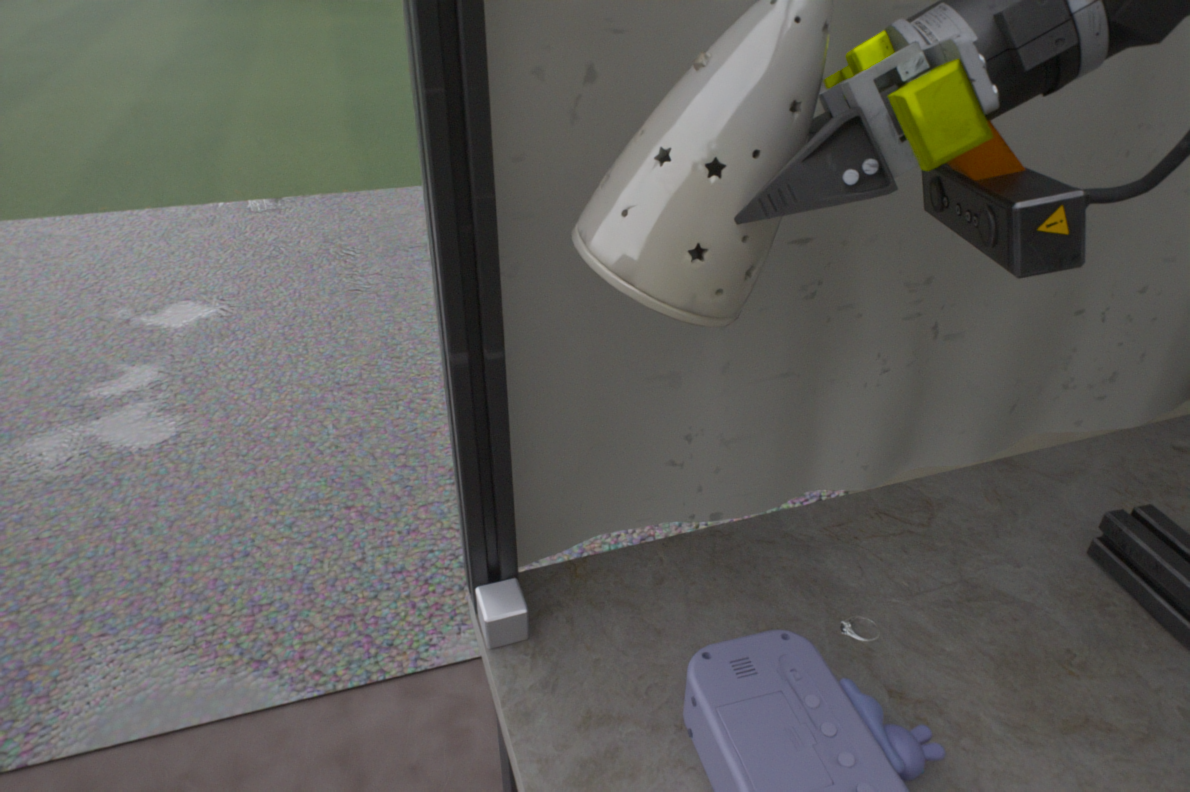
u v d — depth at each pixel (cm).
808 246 50.3
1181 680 49.0
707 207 33.4
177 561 160.0
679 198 33.5
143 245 294.7
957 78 27.0
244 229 309.4
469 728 130.1
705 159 32.9
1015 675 49.2
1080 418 70.5
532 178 42.5
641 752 44.5
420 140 38.2
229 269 278.0
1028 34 30.3
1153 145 57.5
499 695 47.4
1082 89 51.4
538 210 43.6
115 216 319.0
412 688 136.4
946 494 63.7
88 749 125.5
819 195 31.6
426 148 36.6
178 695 134.0
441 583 156.0
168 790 120.6
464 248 40.1
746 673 43.5
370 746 127.2
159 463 186.4
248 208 328.8
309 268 279.7
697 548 58.1
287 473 184.0
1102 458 68.0
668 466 57.5
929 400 62.6
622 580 55.3
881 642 51.1
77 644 142.5
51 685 135.2
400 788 121.4
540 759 44.0
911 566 56.9
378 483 181.4
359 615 149.0
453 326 41.3
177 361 225.3
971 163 34.5
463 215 39.2
